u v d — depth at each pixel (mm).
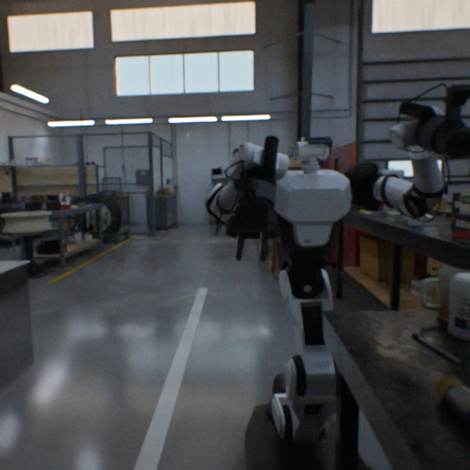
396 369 771
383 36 11095
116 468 1784
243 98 11622
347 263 4625
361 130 11393
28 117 10177
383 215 3277
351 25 11134
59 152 11923
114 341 3217
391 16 11008
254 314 3792
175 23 11520
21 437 2018
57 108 12136
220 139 11818
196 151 11921
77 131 12165
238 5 11312
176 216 12034
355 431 1089
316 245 1421
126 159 12134
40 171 9388
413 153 1083
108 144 12128
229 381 2536
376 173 1395
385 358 819
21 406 2301
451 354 831
